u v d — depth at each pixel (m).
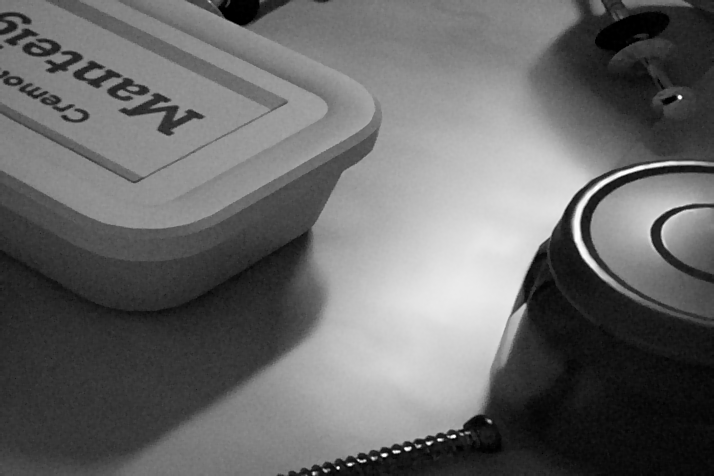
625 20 0.483
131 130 0.374
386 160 0.447
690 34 0.515
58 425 0.360
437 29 0.502
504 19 0.511
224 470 0.354
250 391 0.374
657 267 0.327
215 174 0.365
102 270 0.367
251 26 0.493
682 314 0.315
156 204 0.355
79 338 0.382
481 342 0.394
